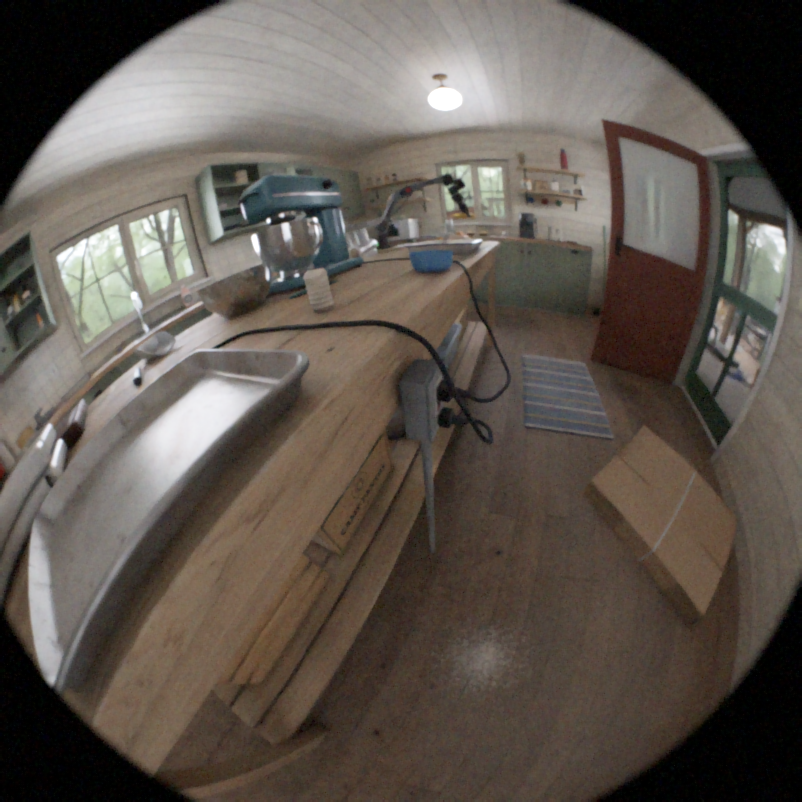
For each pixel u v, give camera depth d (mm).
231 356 218
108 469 134
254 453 135
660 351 1266
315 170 2121
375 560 698
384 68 626
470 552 844
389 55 473
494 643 553
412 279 460
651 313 1176
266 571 190
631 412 1211
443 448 1024
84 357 881
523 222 2252
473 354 1601
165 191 1011
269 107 835
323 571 619
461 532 917
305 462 157
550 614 577
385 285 442
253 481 120
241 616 157
